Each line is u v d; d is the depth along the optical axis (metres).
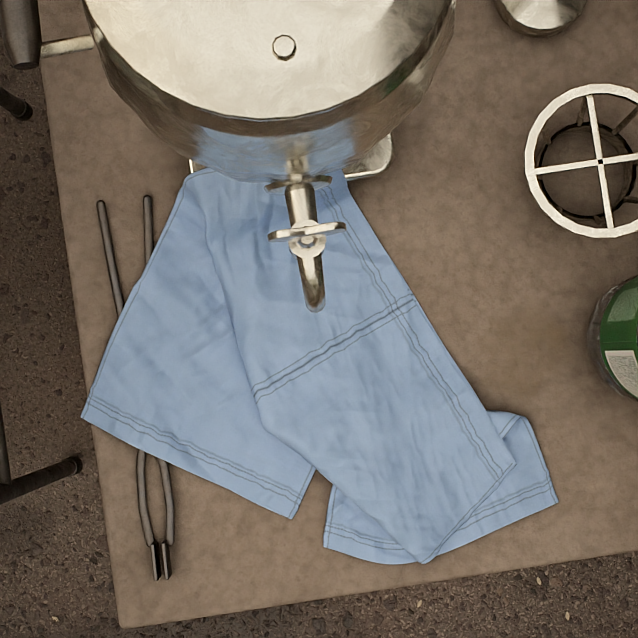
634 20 0.907
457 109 0.903
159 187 0.899
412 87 0.598
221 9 0.528
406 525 0.864
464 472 0.883
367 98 0.561
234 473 0.887
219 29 0.529
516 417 0.874
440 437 0.879
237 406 0.889
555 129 0.903
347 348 0.887
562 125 0.903
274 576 0.885
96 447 0.890
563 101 0.835
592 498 0.889
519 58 0.905
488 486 0.884
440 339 0.894
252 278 0.881
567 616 1.457
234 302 0.879
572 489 0.889
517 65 0.905
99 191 0.899
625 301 0.788
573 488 0.889
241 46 0.530
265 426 0.869
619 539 0.888
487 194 0.900
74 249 0.897
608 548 0.887
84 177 0.899
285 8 0.528
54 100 0.902
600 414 0.892
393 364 0.891
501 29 0.906
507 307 0.896
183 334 0.891
